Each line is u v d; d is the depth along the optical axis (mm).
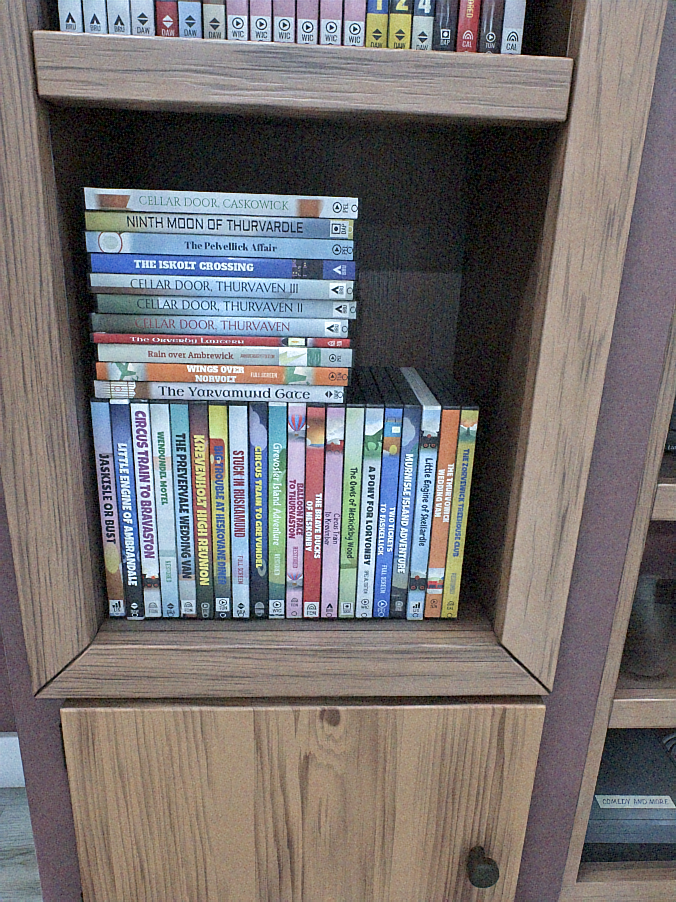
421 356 727
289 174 660
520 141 518
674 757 938
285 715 560
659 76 435
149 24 424
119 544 545
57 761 590
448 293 706
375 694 561
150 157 649
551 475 503
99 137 533
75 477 488
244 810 592
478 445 625
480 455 618
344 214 470
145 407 507
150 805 584
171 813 589
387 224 680
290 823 600
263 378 503
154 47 400
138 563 549
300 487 536
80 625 524
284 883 623
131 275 476
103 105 427
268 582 564
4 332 448
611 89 419
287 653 543
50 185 431
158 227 469
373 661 550
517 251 521
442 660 553
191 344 493
